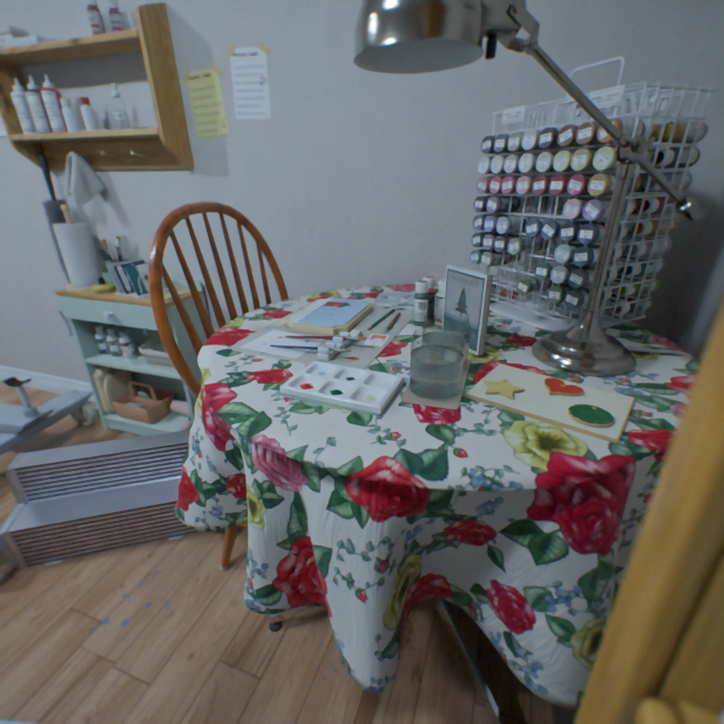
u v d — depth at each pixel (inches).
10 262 77.70
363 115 46.24
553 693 19.82
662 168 29.19
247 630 41.39
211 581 46.44
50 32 56.00
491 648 39.52
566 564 18.47
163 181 58.93
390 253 51.33
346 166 49.07
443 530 21.08
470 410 23.35
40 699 36.60
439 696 36.01
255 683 37.14
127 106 56.26
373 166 47.98
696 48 35.34
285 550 23.57
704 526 6.35
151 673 38.11
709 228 38.19
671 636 7.36
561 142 29.68
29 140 59.44
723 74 35.39
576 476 18.03
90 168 60.71
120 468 51.36
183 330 60.67
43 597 45.28
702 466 6.09
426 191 47.01
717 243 36.23
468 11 16.29
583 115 32.43
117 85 55.56
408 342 33.18
